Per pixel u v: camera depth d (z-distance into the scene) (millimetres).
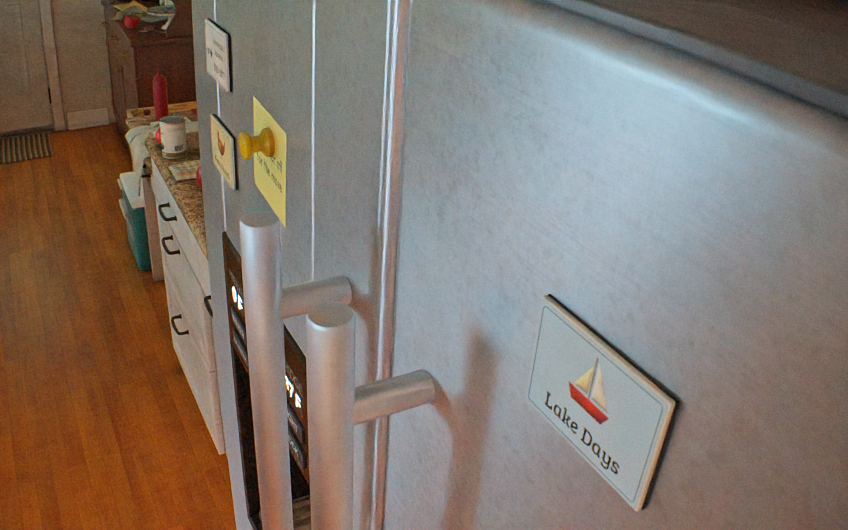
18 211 3864
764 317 200
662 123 221
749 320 205
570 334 274
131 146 2863
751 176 196
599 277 261
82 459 2364
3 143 4676
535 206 287
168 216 2290
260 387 473
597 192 254
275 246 431
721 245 209
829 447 186
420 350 401
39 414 2529
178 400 2663
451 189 341
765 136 189
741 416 213
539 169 280
